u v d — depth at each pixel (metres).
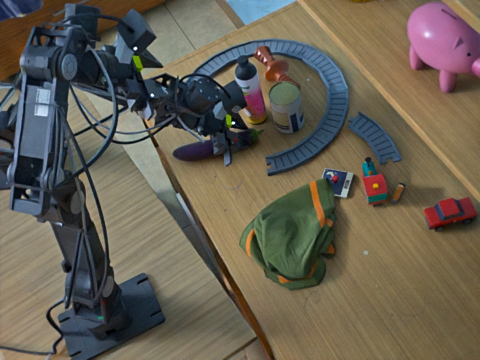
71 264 1.342
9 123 1.606
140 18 1.225
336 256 1.491
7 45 2.780
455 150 1.051
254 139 1.685
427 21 1.067
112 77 1.245
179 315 1.461
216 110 1.602
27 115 1.140
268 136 1.715
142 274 1.524
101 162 1.746
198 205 1.637
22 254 1.630
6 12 2.643
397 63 1.173
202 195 1.651
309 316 1.425
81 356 1.440
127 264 1.559
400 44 1.197
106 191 1.690
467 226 1.472
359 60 1.194
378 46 1.204
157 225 1.604
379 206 1.541
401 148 1.619
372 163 1.567
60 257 1.605
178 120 1.559
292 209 1.569
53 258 1.607
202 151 1.679
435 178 1.555
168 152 1.748
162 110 1.523
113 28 2.992
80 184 1.233
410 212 1.518
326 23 1.261
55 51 1.116
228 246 1.557
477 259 1.425
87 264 1.275
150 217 1.620
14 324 1.526
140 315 1.468
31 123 1.138
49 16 2.773
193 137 1.760
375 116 1.687
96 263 1.317
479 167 1.026
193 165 1.709
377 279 1.442
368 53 1.199
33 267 1.603
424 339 1.352
